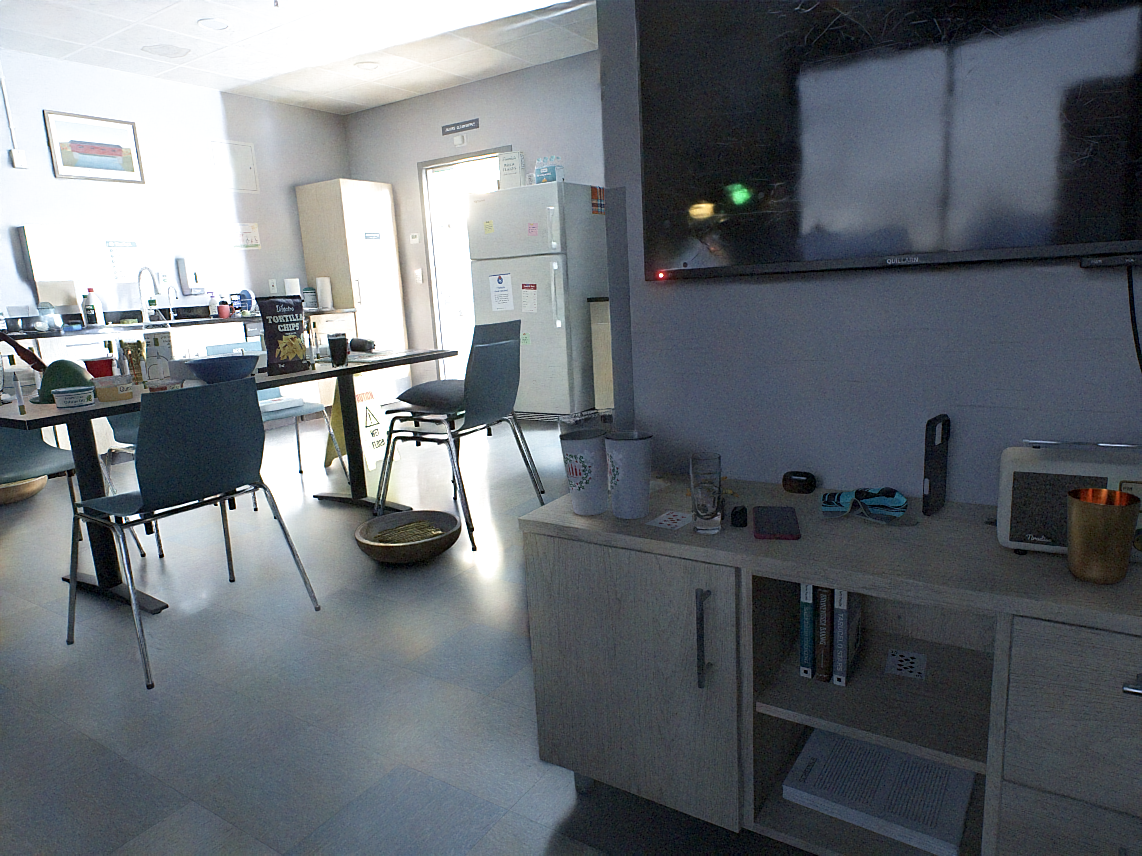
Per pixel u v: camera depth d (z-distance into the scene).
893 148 1.196
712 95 1.339
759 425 1.493
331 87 5.990
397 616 2.363
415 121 6.473
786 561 1.096
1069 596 0.929
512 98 5.883
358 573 2.746
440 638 2.197
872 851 1.168
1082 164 1.067
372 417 4.433
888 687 1.227
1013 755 0.976
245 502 3.803
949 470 1.315
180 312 5.718
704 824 1.393
